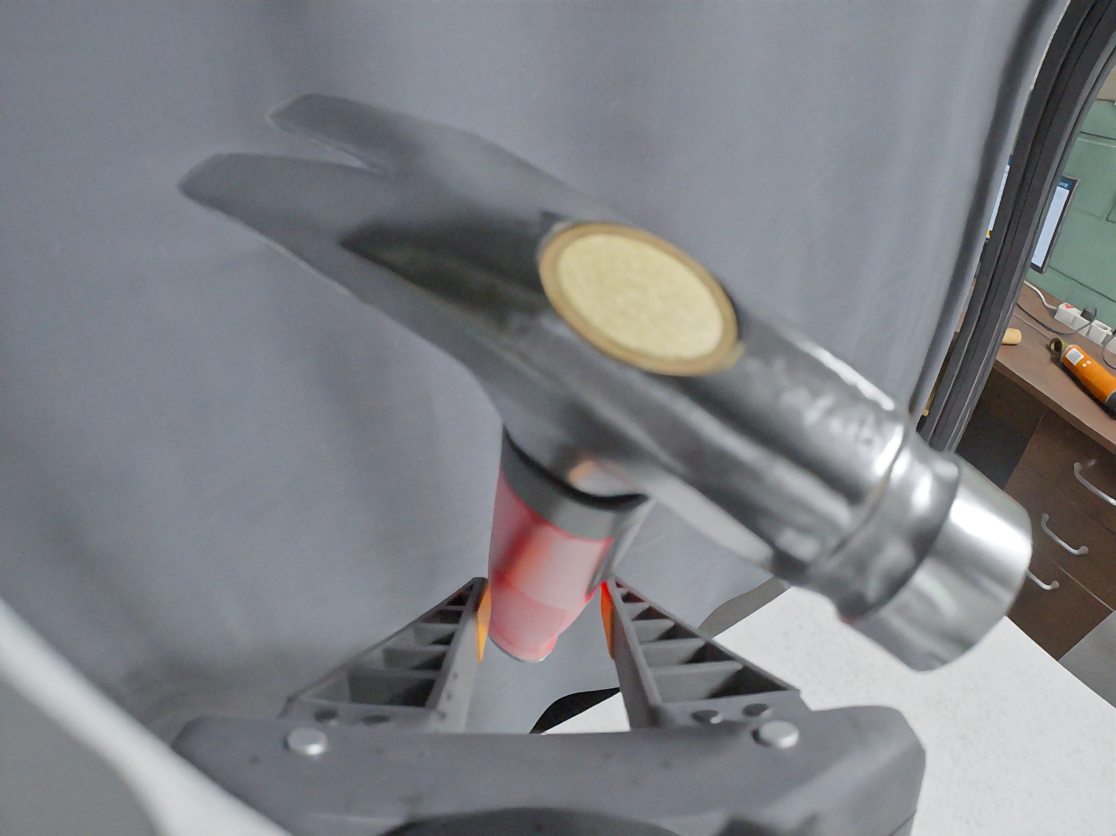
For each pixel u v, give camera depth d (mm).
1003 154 479
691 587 563
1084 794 459
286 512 303
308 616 346
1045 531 1199
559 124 264
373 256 74
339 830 60
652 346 66
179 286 216
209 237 215
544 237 71
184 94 181
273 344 254
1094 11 368
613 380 66
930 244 476
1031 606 1302
